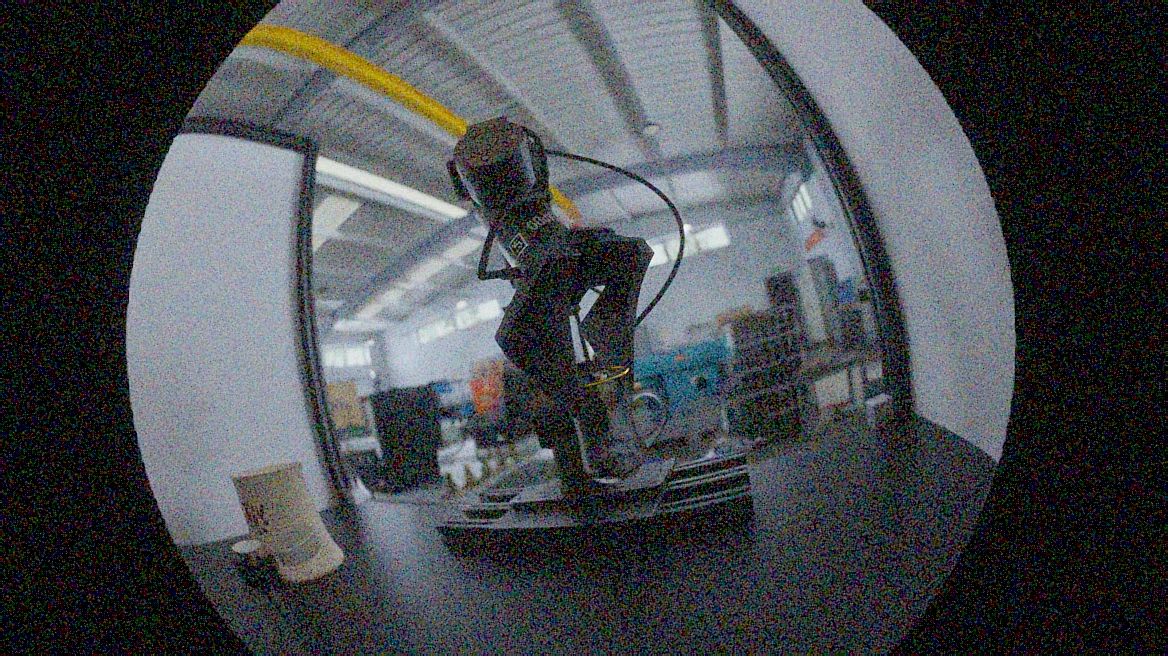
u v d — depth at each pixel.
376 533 0.528
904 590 0.092
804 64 0.343
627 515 0.368
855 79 0.232
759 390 2.947
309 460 0.722
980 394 0.149
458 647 0.211
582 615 0.248
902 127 0.191
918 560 0.108
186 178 0.361
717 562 0.274
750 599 0.199
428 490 1.977
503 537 0.432
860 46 0.164
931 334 0.278
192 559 0.168
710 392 1.974
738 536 0.306
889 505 0.207
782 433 2.819
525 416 3.404
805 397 2.868
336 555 0.387
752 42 0.413
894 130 0.213
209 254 0.508
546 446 0.460
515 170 0.276
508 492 0.587
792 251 10.041
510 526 0.410
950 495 0.135
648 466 0.528
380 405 1.950
